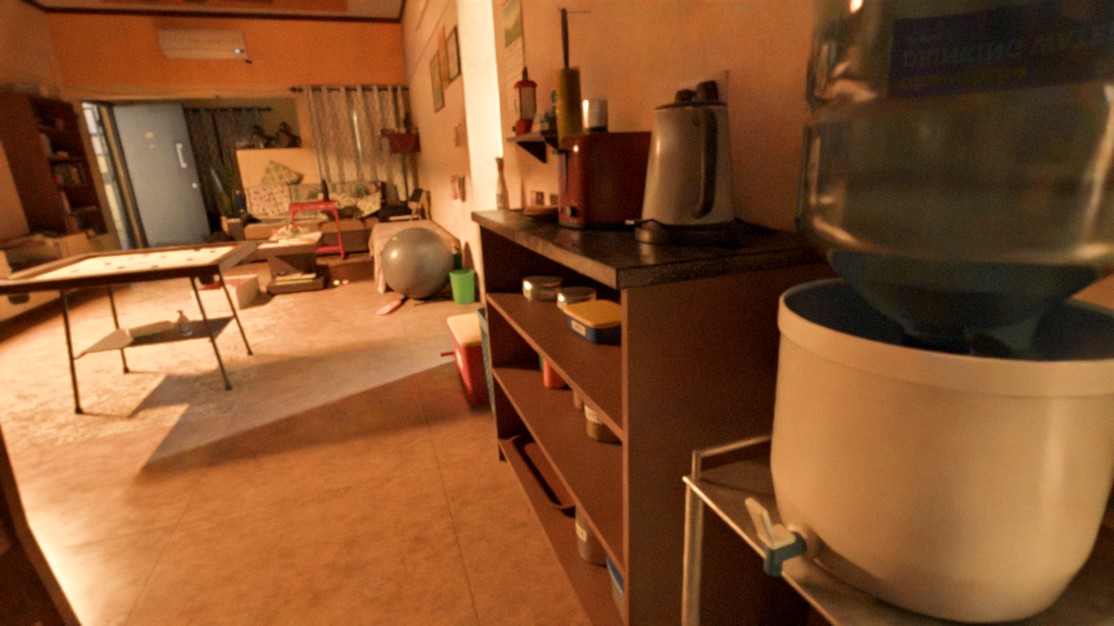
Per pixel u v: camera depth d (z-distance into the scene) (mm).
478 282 4065
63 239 4741
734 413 841
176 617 1267
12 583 1099
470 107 3627
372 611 1262
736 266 759
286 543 1508
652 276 716
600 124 1479
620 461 1193
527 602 1269
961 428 395
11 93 4704
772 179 983
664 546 864
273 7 6161
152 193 7449
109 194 9008
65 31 5853
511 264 1710
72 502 1743
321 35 6677
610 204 1059
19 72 5174
